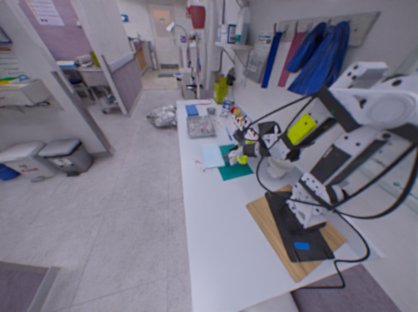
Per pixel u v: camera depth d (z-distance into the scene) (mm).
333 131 406
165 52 5766
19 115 1261
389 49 280
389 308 335
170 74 5413
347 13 338
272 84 641
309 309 600
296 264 343
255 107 814
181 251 1050
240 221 433
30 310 754
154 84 4324
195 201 479
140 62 4908
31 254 998
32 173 1425
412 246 285
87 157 1604
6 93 964
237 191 517
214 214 447
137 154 1850
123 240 1089
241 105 997
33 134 1401
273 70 622
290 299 637
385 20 280
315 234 389
